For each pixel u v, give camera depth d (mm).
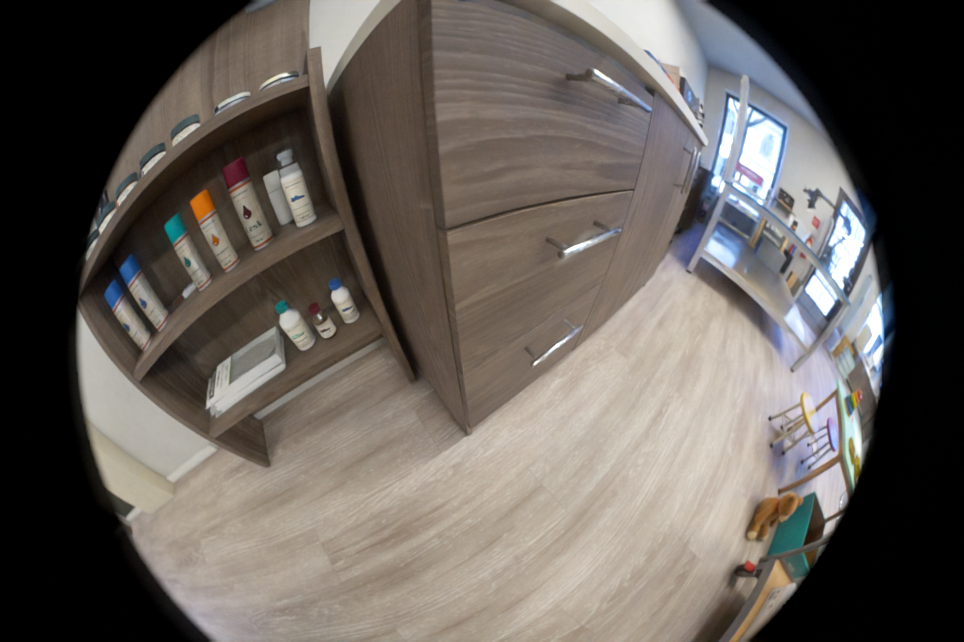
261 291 469
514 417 738
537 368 629
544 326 474
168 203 146
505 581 419
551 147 195
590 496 561
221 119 99
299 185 304
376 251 500
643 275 888
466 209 193
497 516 544
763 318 1052
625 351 895
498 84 121
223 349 448
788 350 829
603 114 193
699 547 359
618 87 125
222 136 146
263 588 259
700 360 845
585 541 475
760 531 257
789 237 504
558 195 251
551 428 709
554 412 744
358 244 418
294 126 285
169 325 203
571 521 519
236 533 363
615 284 647
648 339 934
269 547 381
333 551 436
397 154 189
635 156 291
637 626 236
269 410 705
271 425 676
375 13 65
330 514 512
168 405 224
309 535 453
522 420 730
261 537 395
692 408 701
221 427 374
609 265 515
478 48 90
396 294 526
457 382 434
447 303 283
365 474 609
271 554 366
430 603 370
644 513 497
